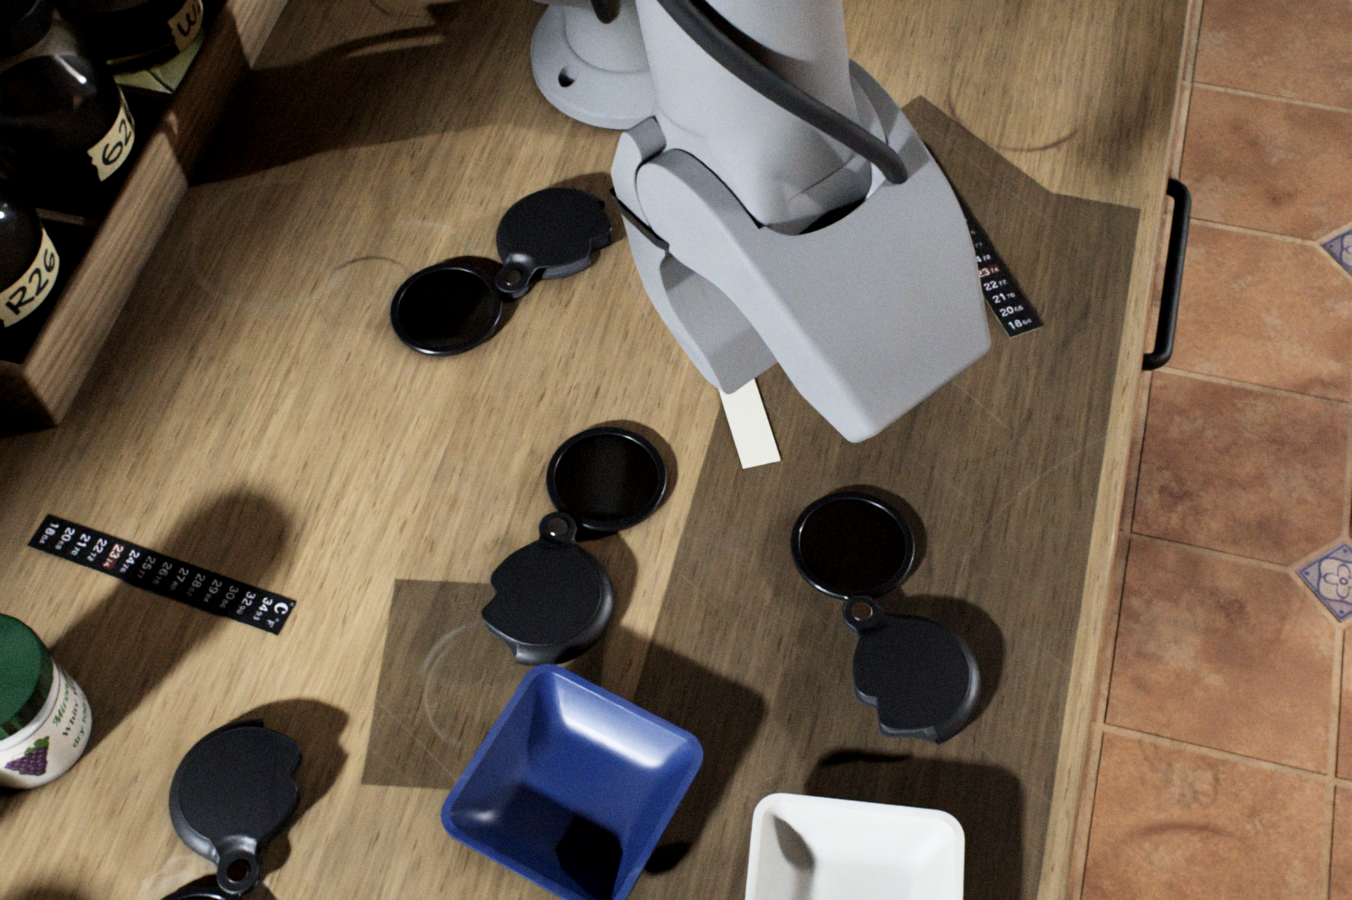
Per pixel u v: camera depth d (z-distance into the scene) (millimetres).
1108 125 874
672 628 727
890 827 664
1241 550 1747
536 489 765
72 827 686
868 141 535
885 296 553
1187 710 1654
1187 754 1630
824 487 763
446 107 891
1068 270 825
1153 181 854
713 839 677
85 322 792
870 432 561
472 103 892
